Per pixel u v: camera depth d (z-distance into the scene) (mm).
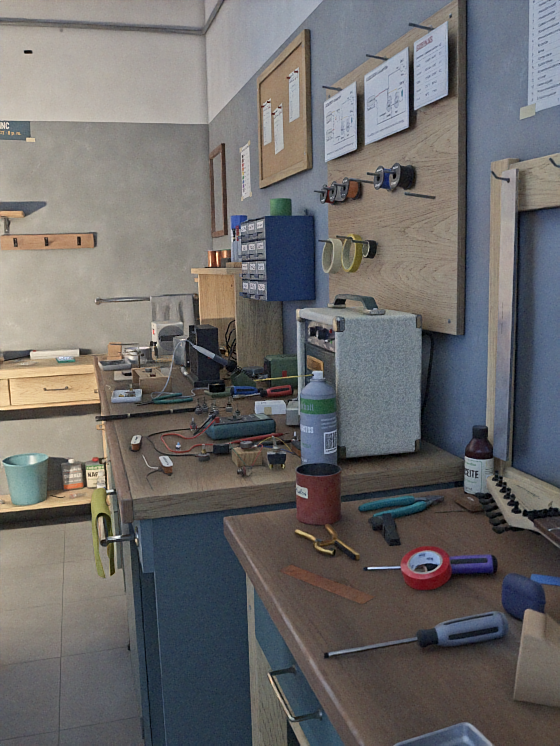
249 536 1032
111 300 3443
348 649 706
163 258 3560
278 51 2299
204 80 3485
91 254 3457
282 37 2244
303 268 2084
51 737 1883
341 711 619
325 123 1812
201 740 1266
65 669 2217
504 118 1133
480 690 641
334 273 1819
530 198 1047
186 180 3535
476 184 1228
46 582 2852
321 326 1421
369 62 1574
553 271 1044
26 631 2458
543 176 1013
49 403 3182
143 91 3410
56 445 3545
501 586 849
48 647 2350
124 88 3383
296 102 2120
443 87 1232
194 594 1219
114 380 2349
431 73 1268
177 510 1178
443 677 664
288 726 1313
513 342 1085
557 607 791
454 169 1258
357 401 1300
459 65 1220
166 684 1230
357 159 1681
